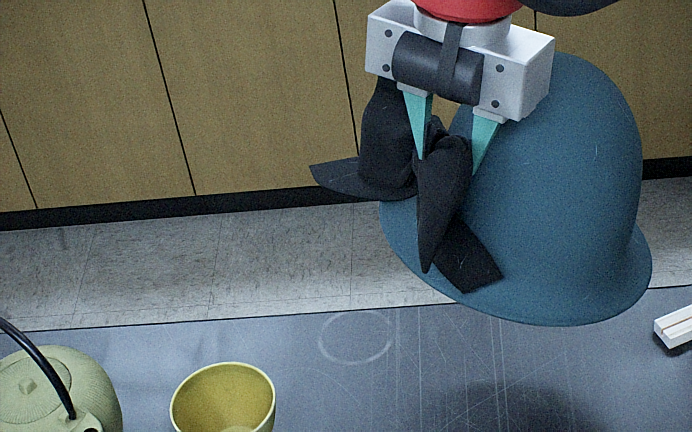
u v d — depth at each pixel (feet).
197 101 8.506
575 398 3.903
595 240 3.169
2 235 9.607
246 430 3.976
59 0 7.985
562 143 3.093
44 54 8.278
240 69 8.314
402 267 8.727
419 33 2.923
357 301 8.539
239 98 8.477
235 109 8.541
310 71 8.305
